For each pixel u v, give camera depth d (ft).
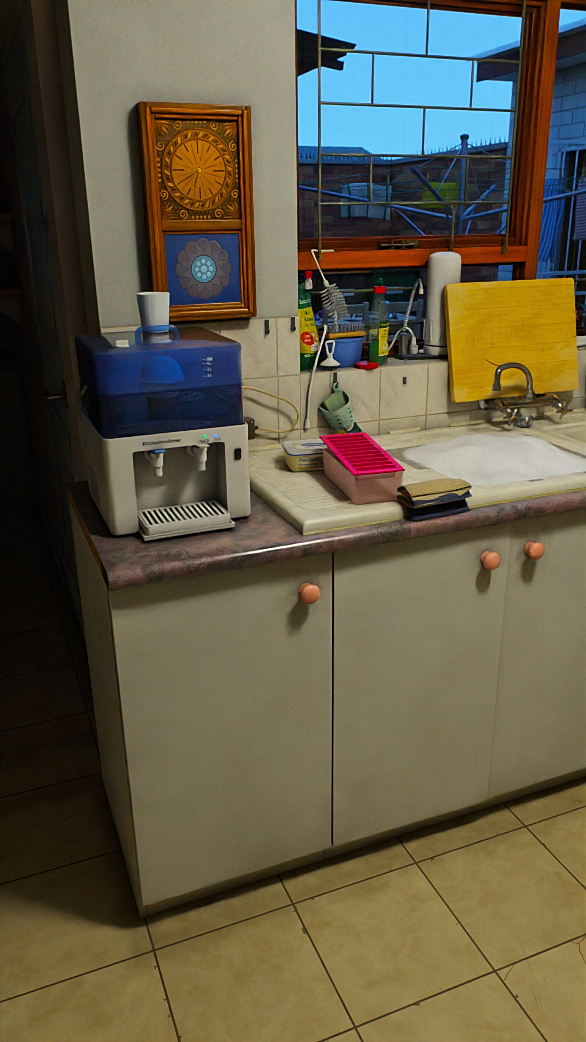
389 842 6.677
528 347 7.613
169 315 6.171
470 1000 5.312
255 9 5.835
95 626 5.911
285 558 5.140
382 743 6.096
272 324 6.640
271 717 5.626
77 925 5.931
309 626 5.493
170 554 4.994
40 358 9.864
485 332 7.423
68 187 6.410
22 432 14.736
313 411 7.043
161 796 5.492
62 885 6.294
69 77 5.776
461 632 6.014
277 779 5.831
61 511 10.455
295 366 6.839
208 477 5.582
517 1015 5.206
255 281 6.348
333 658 5.668
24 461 14.921
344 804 6.163
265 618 5.336
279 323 6.660
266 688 5.527
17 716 8.483
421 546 5.615
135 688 5.138
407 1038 5.071
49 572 12.018
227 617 5.223
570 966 5.542
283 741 5.737
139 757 5.321
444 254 7.267
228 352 6.576
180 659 5.193
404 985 5.423
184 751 5.442
